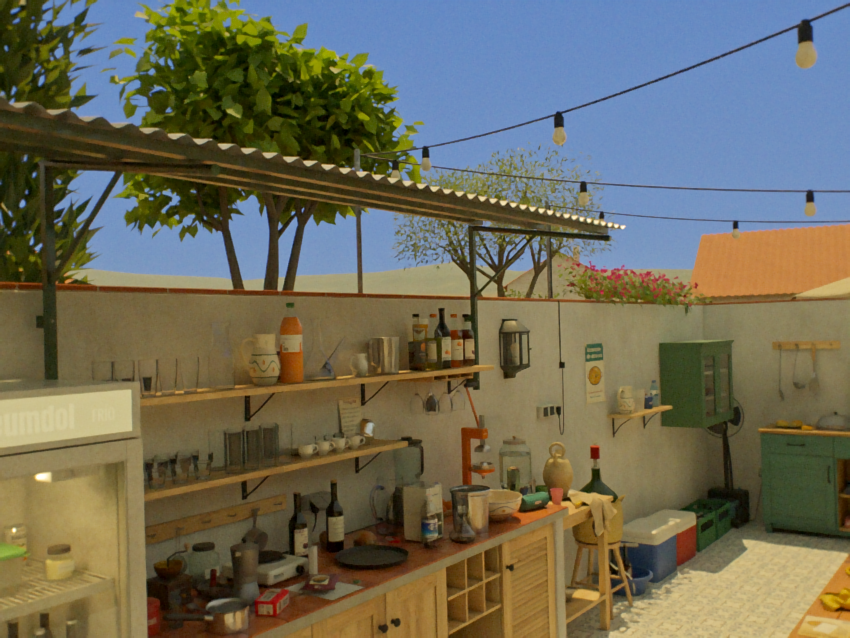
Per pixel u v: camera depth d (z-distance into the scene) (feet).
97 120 6.154
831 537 23.027
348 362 12.707
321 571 10.542
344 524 12.537
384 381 13.389
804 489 23.093
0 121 5.703
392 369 12.668
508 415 16.455
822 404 24.105
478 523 12.260
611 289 20.699
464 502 12.245
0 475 6.436
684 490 24.318
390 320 13.554
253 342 10.719
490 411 15.925
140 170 7.668
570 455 18.552
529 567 13.181
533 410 17.265
